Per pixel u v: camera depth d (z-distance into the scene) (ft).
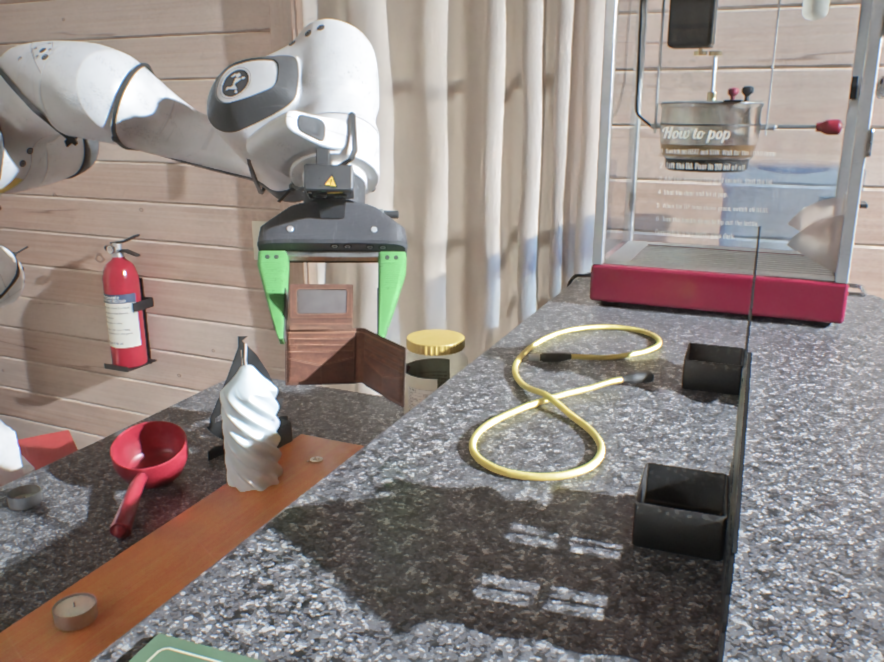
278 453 3.213
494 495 1.791
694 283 3.301
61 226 8.429
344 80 2.509
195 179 7.541
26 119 2.997
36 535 2.847
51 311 8.827
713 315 3.345
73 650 2.232
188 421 3.889
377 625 1.340
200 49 7.149
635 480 1.862
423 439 2.094
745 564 1.517
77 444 9.218
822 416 2.247
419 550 1.568
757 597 1.414
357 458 1.981
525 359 2.761
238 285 7.651
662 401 2.364
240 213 7.426
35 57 2.883
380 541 1.601
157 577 2.583
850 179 2.975
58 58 2.845
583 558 1.539
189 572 2.611
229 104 2.534
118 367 8.006
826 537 1.612
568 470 1.870
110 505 3.064
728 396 2.404
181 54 7.247
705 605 1.392
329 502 1.759
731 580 1.159
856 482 1.849
